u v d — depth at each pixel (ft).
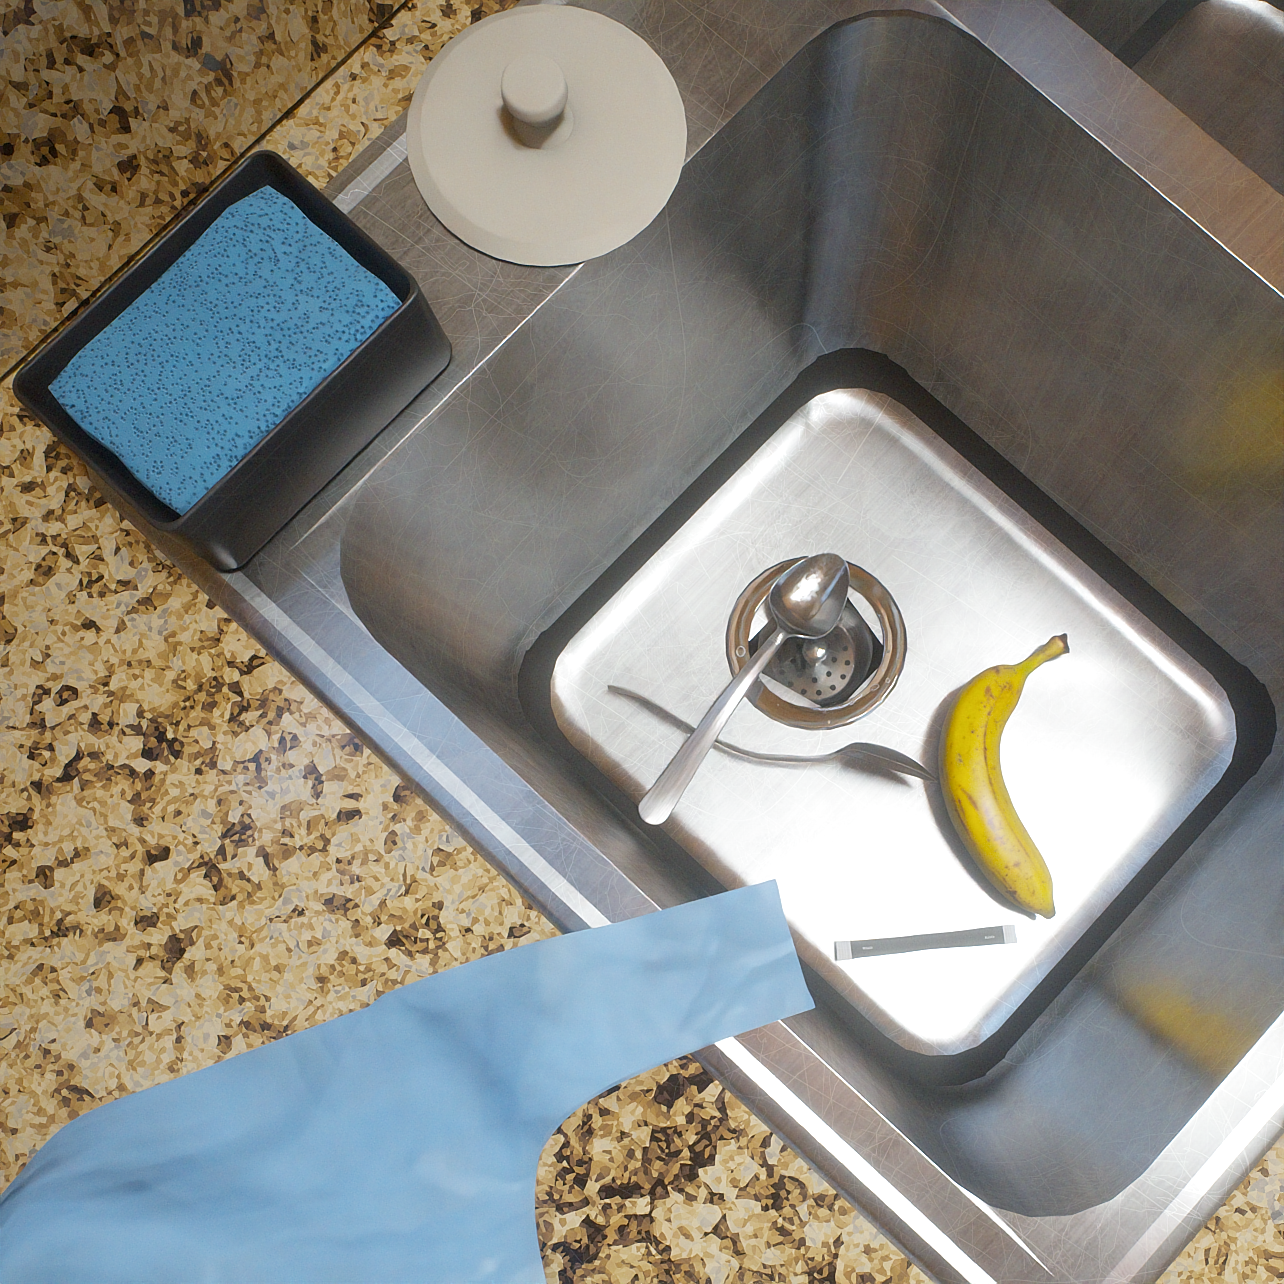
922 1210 0.947
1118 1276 0.939
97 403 0.910
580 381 1.189
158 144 0.978
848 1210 0.954
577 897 0.973
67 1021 0.967
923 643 1.650
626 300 1.145
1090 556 1.630
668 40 1.066
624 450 1.387
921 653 1.648
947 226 1.318
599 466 1.366
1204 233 1.052
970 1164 1.103
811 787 1.624
